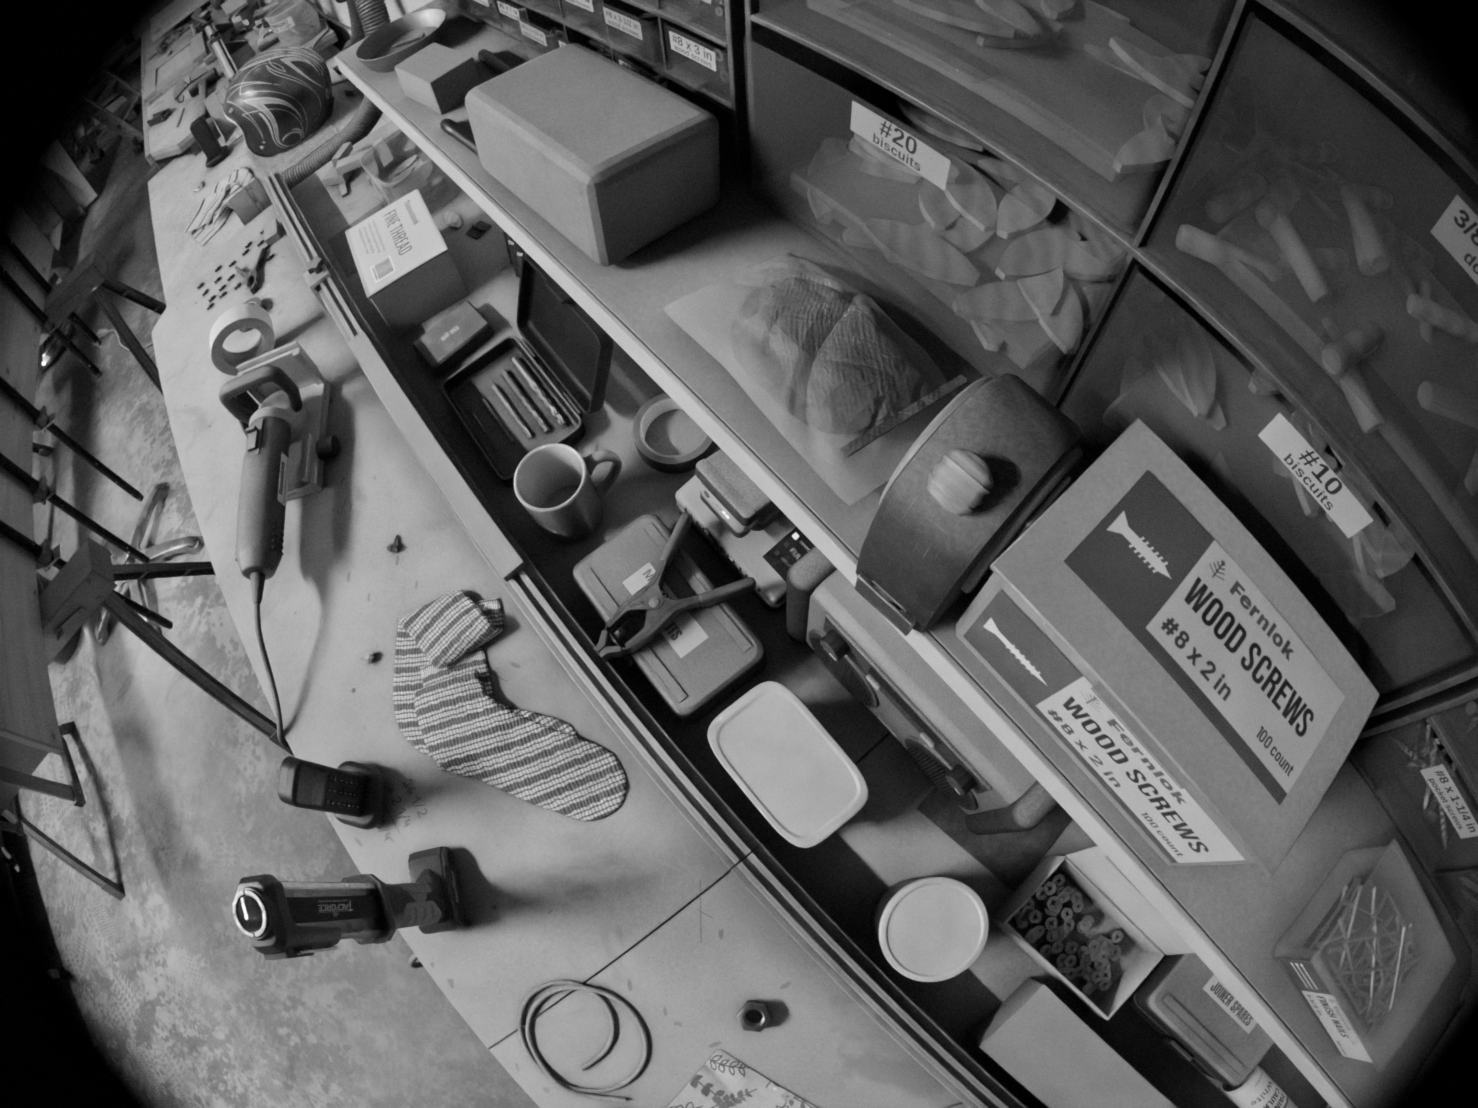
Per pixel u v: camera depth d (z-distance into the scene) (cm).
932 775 69.6
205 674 135.5
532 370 92.3
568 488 85.8
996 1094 56.5
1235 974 21.9
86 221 262.5
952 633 27.3
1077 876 66.6
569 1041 64.3
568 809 73.1
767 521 77.0
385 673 78.7
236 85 109.8
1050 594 20.4
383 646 79.9
